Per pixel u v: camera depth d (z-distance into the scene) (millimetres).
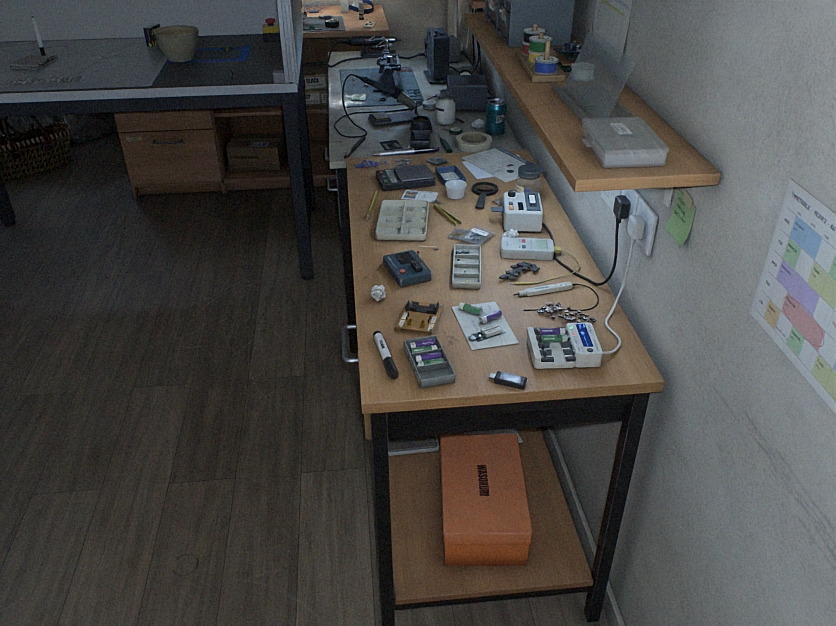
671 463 1389
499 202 1936
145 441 2297
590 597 1740
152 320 2835
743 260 1088
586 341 1388
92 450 2265
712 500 1233
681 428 1336
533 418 1419
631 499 1612
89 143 4317
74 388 2506
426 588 1680
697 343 1252
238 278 3083
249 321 2827
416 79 2884
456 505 1725
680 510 1363
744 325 1096
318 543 1978
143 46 2997
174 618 1797
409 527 1821
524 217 1784
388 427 1392
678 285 1311
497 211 1828
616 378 1352
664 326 1382
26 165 3922
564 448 2127
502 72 1566
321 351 2671
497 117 2327
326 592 1855
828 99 875
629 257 1467
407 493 1911
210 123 3518
